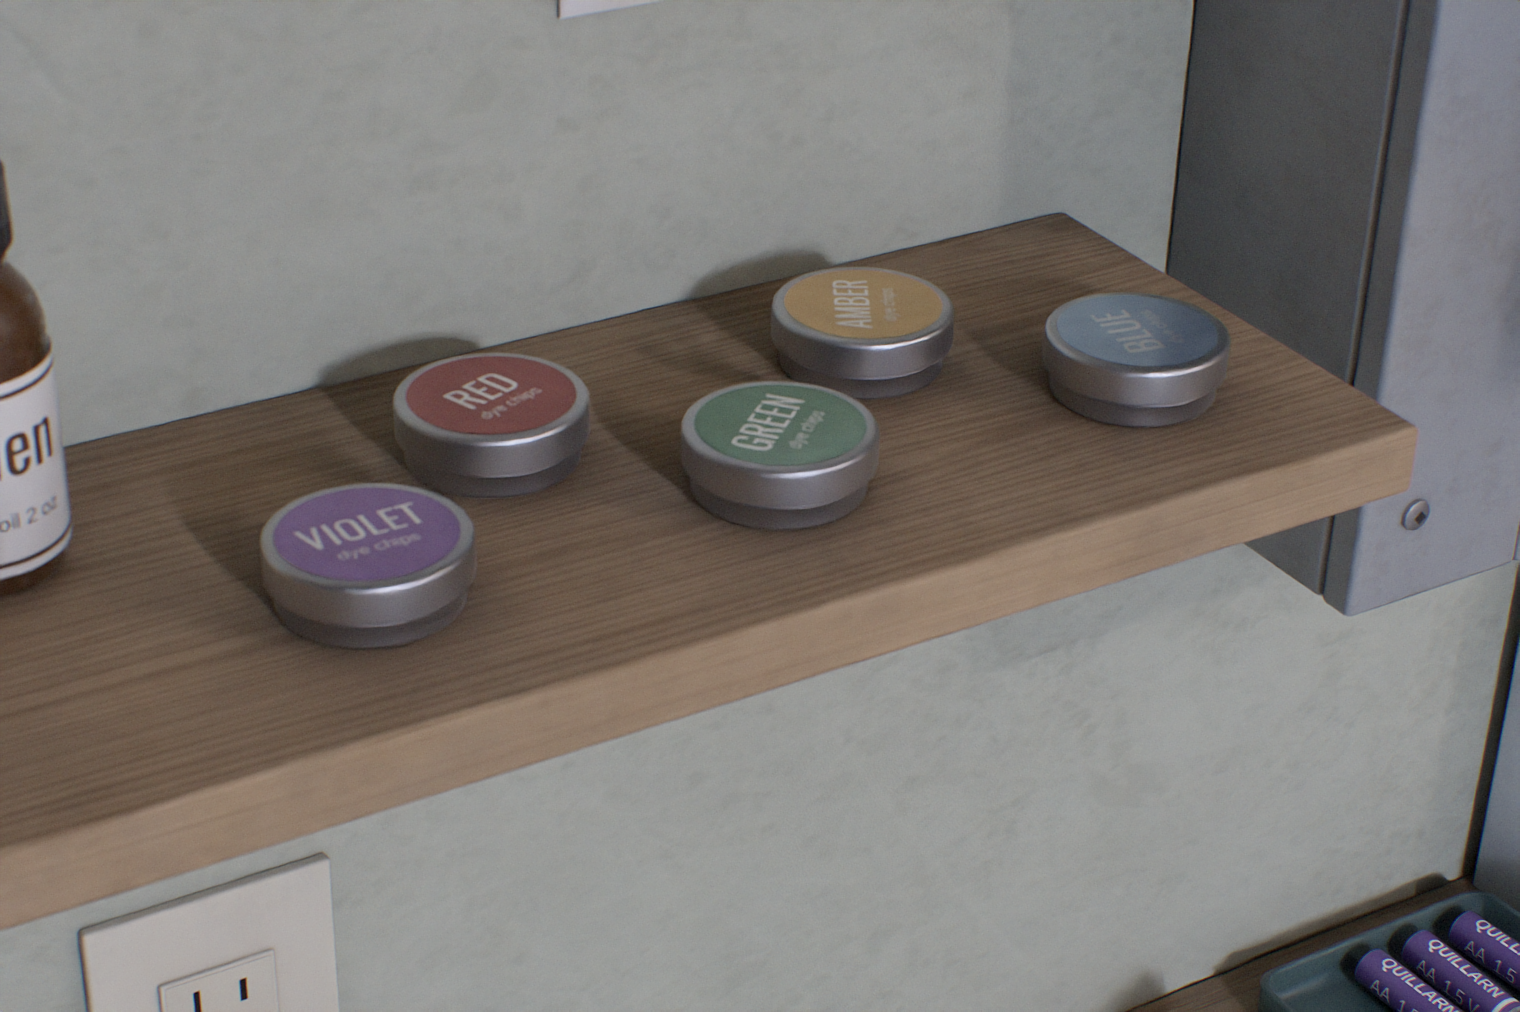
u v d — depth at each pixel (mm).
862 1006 929
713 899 870
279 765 569
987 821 920
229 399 700
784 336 712
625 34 713
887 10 752
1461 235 766
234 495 662
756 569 639
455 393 672
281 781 569
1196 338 707
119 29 642
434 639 611
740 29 730
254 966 778
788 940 896
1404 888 1061
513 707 592
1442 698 1020
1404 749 1022
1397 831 1042
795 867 882
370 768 580
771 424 663
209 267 681
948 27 765
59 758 569
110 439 684
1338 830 1023
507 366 685
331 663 602
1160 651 927
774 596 629
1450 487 813
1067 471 682
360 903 796
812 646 630
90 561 635
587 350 731
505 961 835
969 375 724
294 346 703
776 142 753
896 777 888
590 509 661
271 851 771
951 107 778
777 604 627
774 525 653
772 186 758
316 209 689
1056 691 909
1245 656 951
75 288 665
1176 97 821
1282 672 965
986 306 759
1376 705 1001
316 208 689
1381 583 816
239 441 684
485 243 719
